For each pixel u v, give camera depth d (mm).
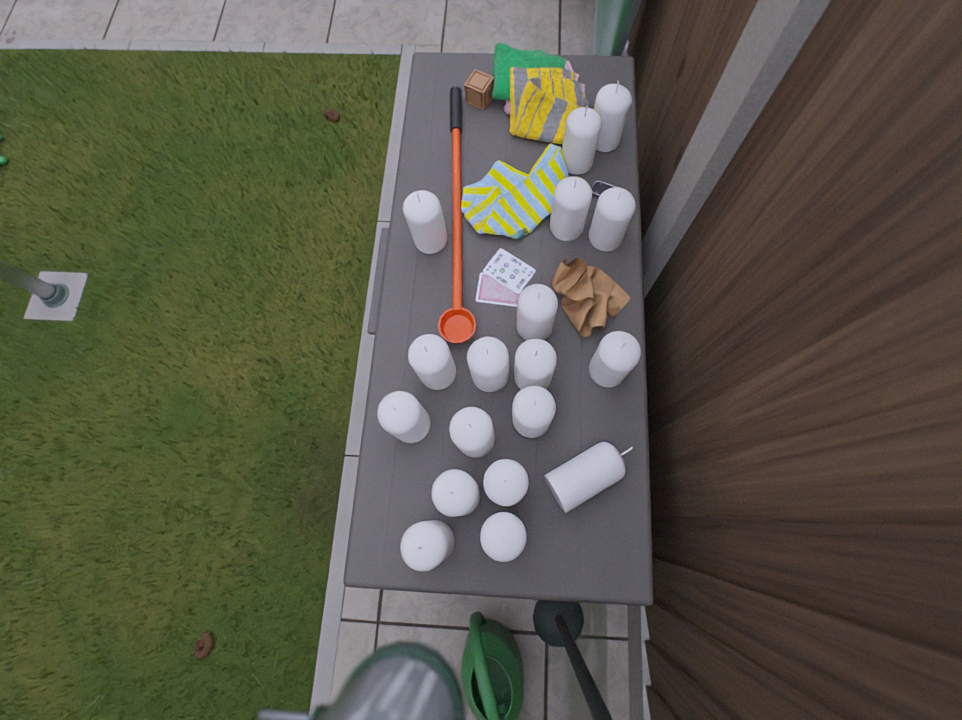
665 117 1222
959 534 368
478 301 998
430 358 831
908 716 414
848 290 516
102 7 2065
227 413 1539
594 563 851
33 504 1472
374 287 1042
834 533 512
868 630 461
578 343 968
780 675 619
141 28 2025
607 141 1064
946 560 381
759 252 708
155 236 1732
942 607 388
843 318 527
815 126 585
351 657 1332
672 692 997
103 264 1705
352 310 1619
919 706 402
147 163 1797
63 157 1842
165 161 1825
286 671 1315
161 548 1426
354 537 873
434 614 1358
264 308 1640
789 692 577
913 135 439
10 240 1743
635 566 847
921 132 431
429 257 1031
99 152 1845
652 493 1202
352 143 1826
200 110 1890
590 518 872
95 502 1469
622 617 1344
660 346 1176
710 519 830
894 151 461
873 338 472
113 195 1787
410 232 1050
